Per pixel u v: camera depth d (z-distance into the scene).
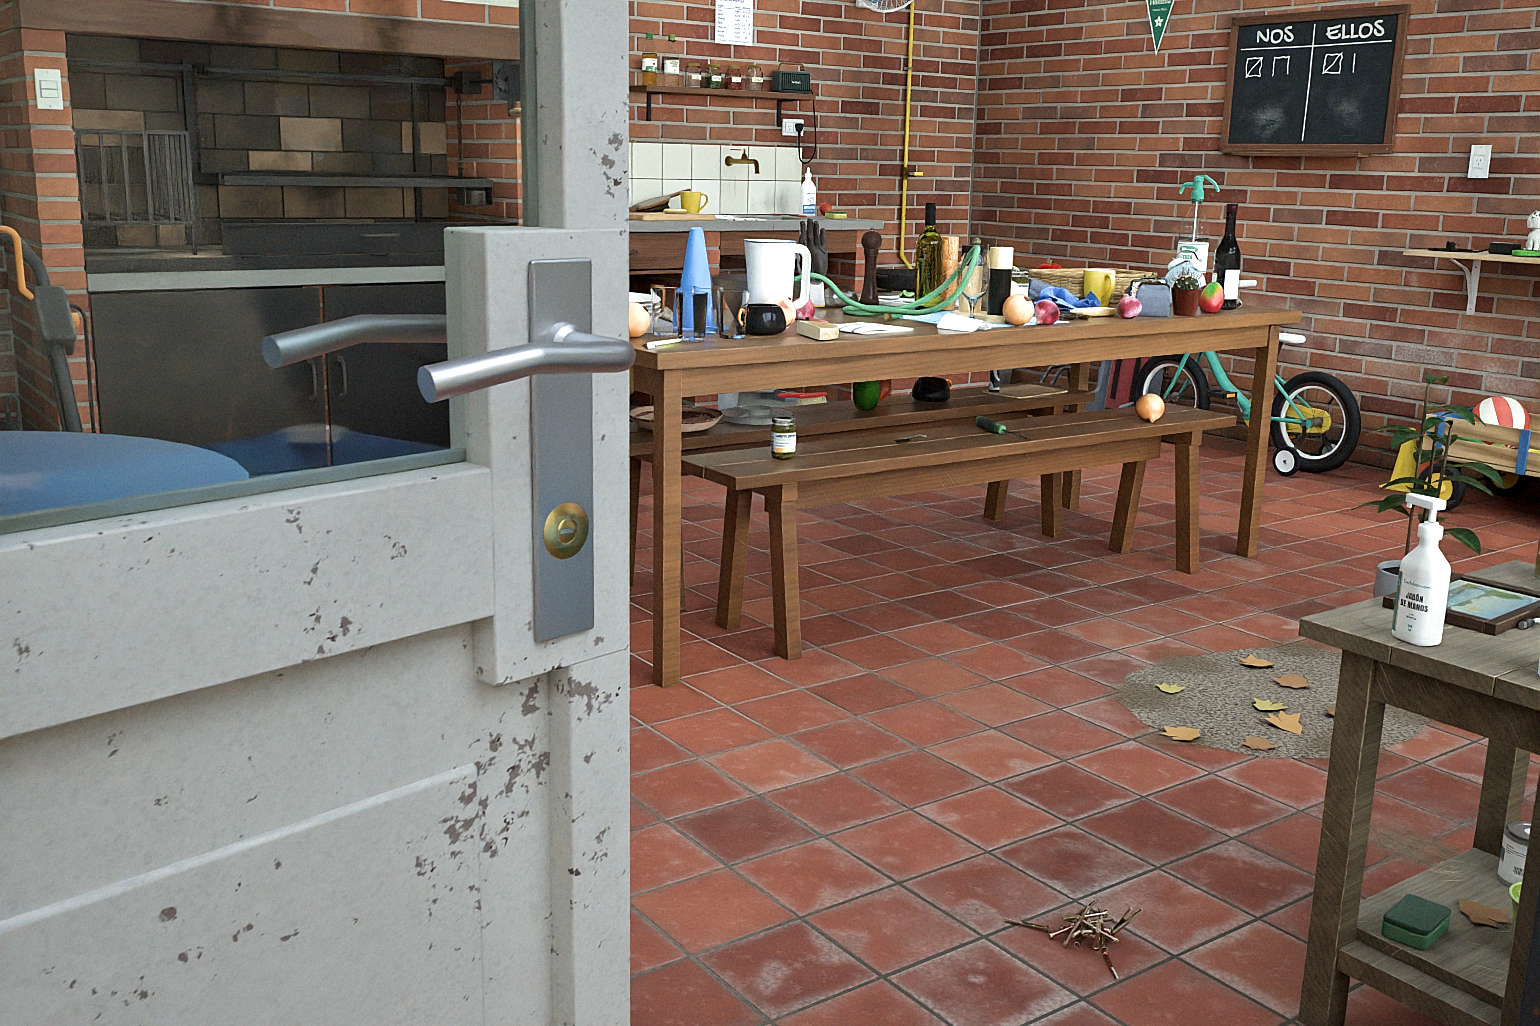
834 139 6.884
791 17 6.603
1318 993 1.951
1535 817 1.677
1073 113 6.839
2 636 0.577
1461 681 1.689
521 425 0.747
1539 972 1.431
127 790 0.647
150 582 0.618
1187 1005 2.017
